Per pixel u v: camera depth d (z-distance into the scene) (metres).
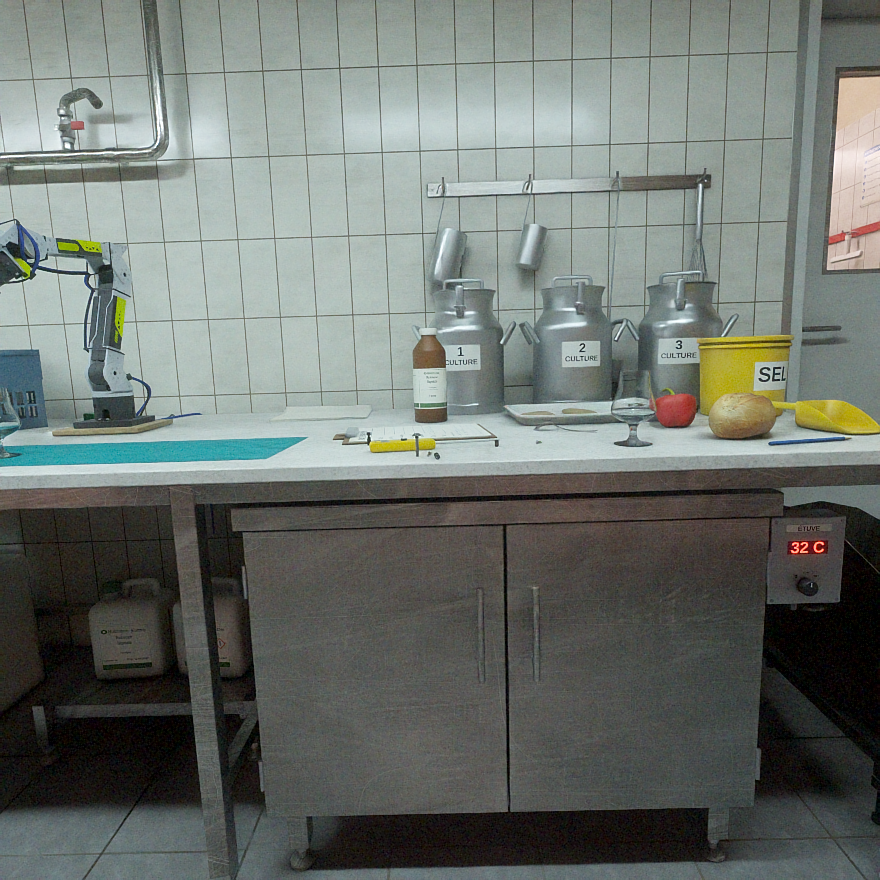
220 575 2.001
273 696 1.018
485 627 0.995
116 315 1.444
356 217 1.819
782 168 1.789
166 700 1.457
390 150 1.789
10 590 1.687
